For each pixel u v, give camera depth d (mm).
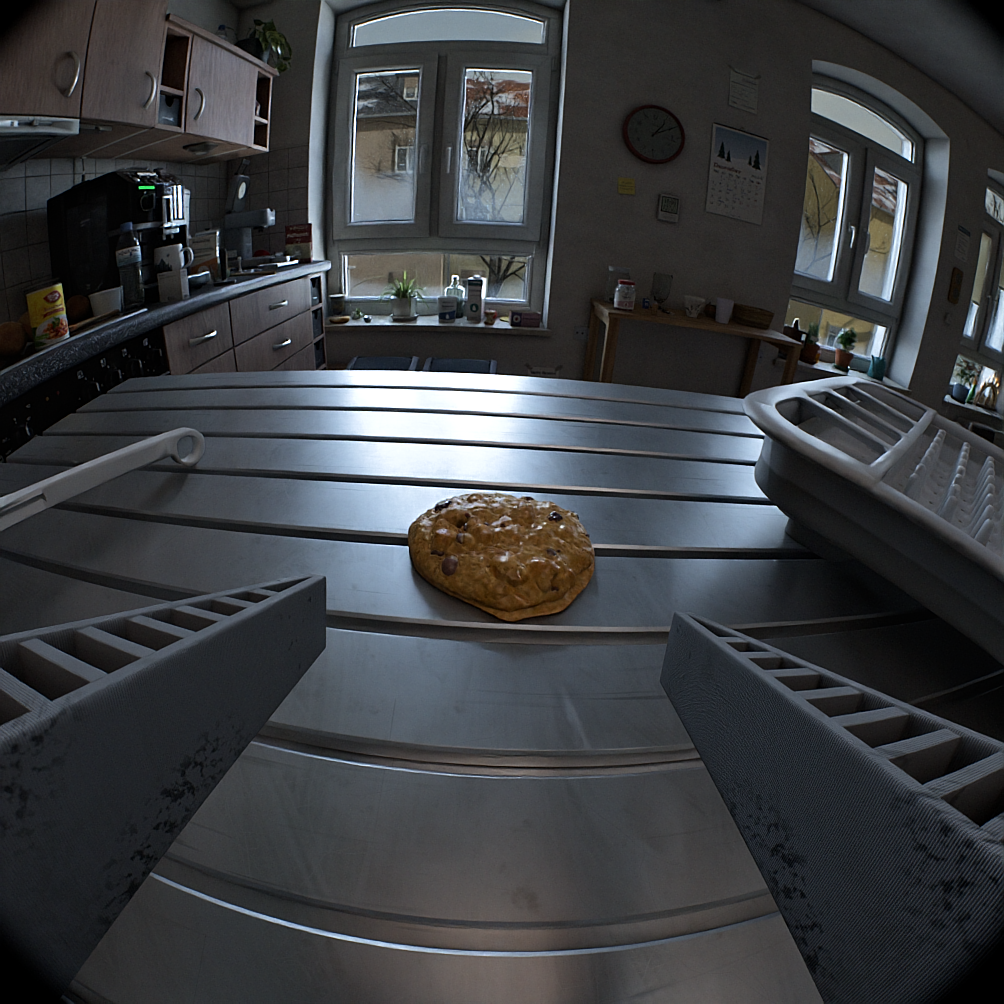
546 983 75
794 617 200
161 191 811
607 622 199
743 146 1553
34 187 632
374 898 95
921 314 1923
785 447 206
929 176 1554
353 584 210
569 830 118
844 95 1468
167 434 271
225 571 207
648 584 221
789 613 202
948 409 2173
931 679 154
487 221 1997
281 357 1430
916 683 154
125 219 737
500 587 196
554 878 104
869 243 1835
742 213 1724
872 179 1684
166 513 244
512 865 108
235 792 116
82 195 721
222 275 1038
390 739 144
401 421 375
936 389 2109
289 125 1517
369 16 1397
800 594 214
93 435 346
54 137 480
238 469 296
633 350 2100
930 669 160
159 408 397
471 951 84
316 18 1233
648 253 1861
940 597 153
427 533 224
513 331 2032
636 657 181
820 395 295
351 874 100
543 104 1670
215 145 1104
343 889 95
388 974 75
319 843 107
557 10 1403
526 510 233
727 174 1634
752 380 2158
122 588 196
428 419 381
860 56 1163
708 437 388
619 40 1336
